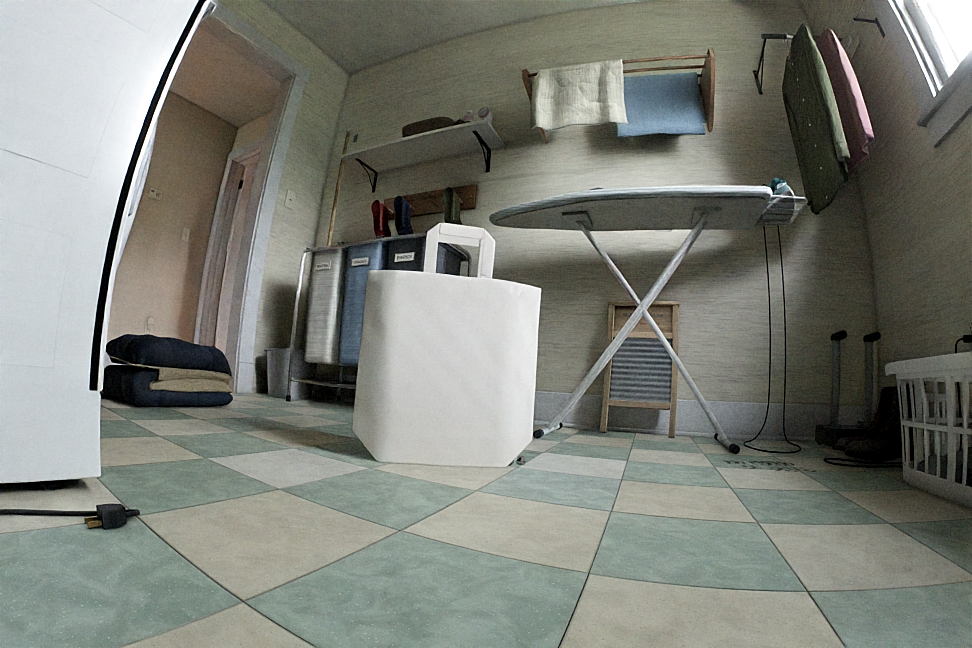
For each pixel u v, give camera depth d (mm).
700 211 1289
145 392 1045
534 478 781
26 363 296
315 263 1934
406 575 348
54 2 231
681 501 620
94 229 366
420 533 459
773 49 1450
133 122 387
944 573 223
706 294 1558
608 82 1425
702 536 455
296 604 268
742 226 1374
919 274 912
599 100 1446
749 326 1472
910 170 881
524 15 2013
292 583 299
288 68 2079
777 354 1413
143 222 2522
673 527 496
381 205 2117
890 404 915
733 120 1541
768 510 535
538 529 498
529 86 1621
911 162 865
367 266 1790
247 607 247
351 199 2419
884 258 1143
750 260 1488
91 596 190
